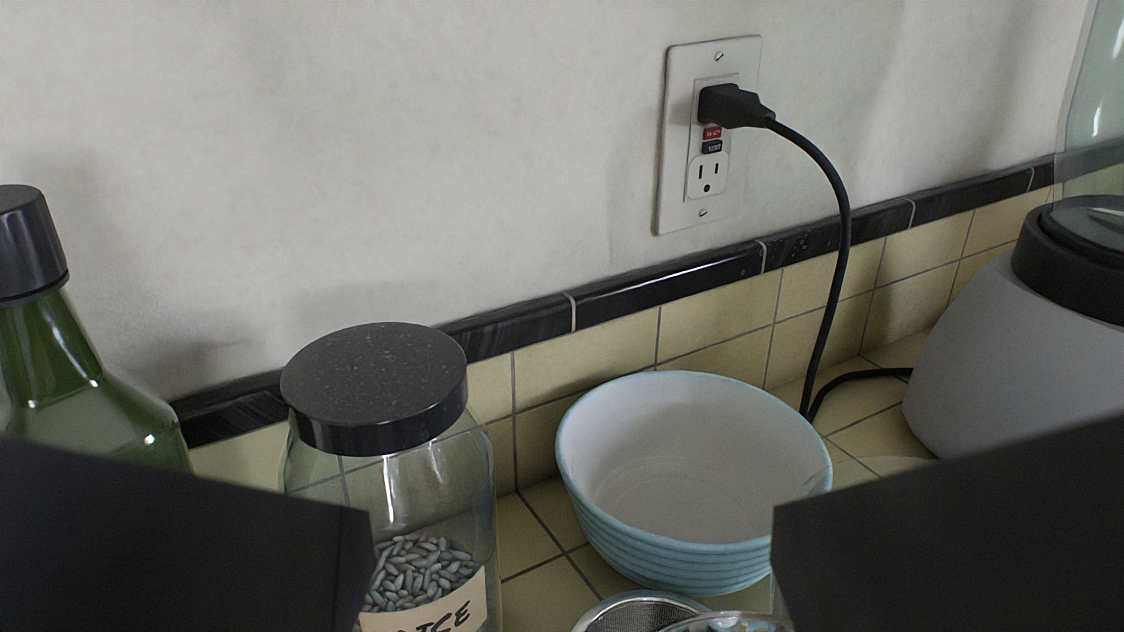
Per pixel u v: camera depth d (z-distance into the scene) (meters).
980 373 0.477
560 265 0.460
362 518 0.123
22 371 0.249
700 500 0.481
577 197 0.444
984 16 0.557
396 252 0.401
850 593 0.088
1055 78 0.637
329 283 0.390
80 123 0.305
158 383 0.368
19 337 0.246
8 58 0.285
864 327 0.630
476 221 0.417
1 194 0.242
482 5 0.367
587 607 0.424
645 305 0.485
